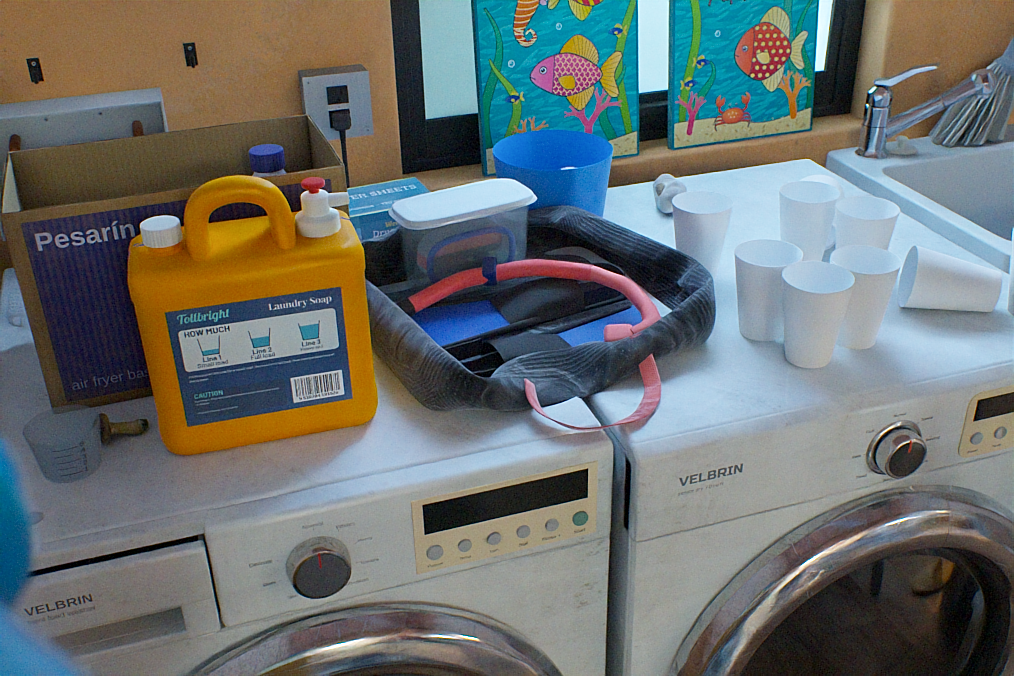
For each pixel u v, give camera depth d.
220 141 1.409
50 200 1.369
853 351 1.368
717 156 2.089
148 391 1.305
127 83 1.683
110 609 1.095
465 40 1.922
